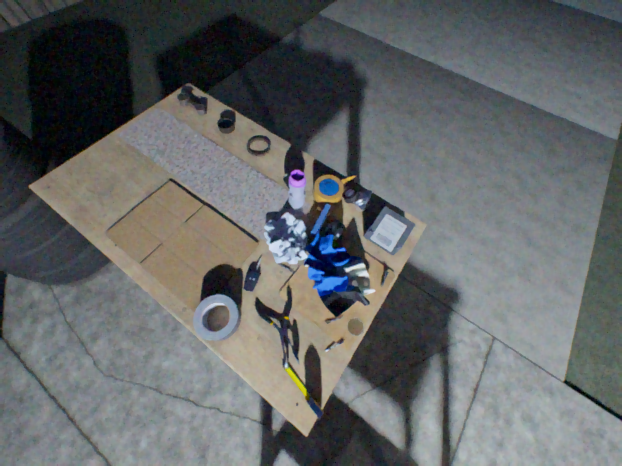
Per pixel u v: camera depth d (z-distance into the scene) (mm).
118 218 843
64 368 1330
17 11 2539
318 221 820
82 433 1219
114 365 1344
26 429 1217
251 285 751
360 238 850
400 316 1518
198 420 1258
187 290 743
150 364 1353
